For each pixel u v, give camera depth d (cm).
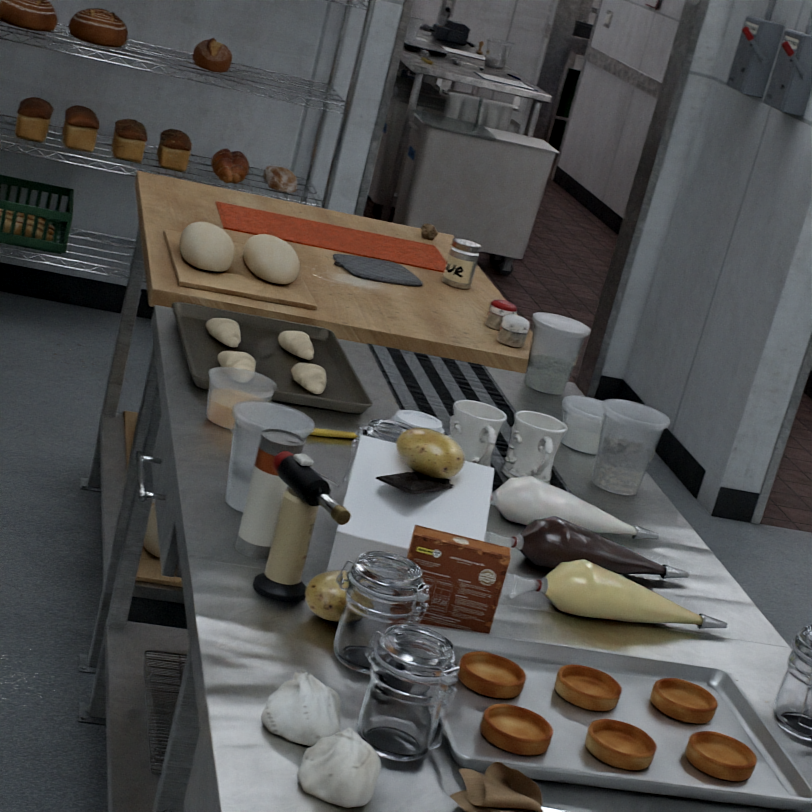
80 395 547.9
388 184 917.7
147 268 369.5
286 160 637.1
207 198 444.4
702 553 279.0
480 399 331.0
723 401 595.8
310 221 446.8
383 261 419.9
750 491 589.4
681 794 196.9
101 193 628.9
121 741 311.2
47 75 610.9
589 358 695.9
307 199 639.6
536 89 902.1
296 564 221.6
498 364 369.0
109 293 641.8
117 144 583.8
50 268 635.0
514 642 222.4
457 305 400.3
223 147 631.2
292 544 220.4
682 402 630.4
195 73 571.7
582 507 271.9
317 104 632.0
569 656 224.3
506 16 1298.3
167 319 330.7
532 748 196.9
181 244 373.7
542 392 347.2
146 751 310.0
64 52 561.7
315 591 216.4
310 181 632.7
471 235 863.7
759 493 590.3
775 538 583.7
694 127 661.5
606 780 194.0
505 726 201.5
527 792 185.7
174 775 236.4
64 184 625.3
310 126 634.3
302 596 223.3
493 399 333.2
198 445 268.9
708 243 632.0
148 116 622.3
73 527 449.5
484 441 282.7
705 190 643.3
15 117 610.4
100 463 475.7
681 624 247.9
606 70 1149.9
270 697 190.0
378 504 234.2
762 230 588.7
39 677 370.6
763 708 227.1
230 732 186.5
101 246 635.6
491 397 334.2
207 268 365.8
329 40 624.7
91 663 379.3
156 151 627.2
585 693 212.1
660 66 1053.3
